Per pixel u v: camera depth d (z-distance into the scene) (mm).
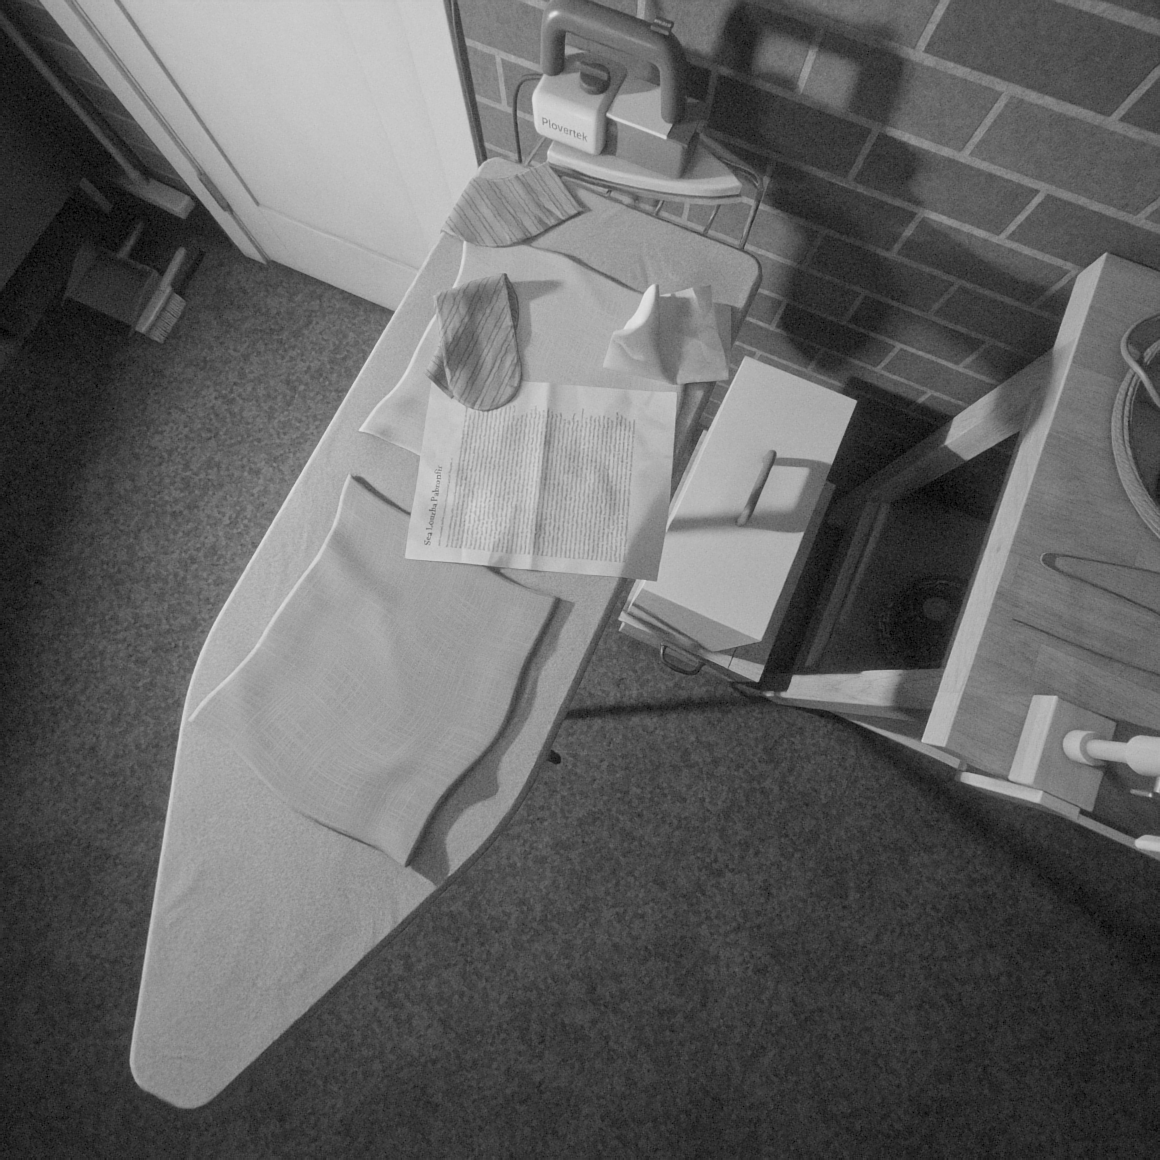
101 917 1317
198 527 1492
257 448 1533
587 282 630
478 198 649
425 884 516
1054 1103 1242
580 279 630
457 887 1327
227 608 565
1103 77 527
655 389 606
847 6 559
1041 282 730
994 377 903
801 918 1313
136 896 1325
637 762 1378
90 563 1475
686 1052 1262
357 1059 1261
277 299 1618
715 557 885
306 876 518
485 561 569
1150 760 443
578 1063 1259
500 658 551
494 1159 1225
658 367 585
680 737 1389
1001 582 587
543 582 569
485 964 1296
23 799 1366
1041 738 531
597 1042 1266
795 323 980
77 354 1587
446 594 564
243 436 1540
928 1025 1271
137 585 1463
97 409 1556
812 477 909
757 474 910
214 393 1564
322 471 591
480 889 1326
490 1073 1255
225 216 1476
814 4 569
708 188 652
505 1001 1282
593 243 642
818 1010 1277
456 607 562
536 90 615
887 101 619
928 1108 1241
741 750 1383
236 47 964
